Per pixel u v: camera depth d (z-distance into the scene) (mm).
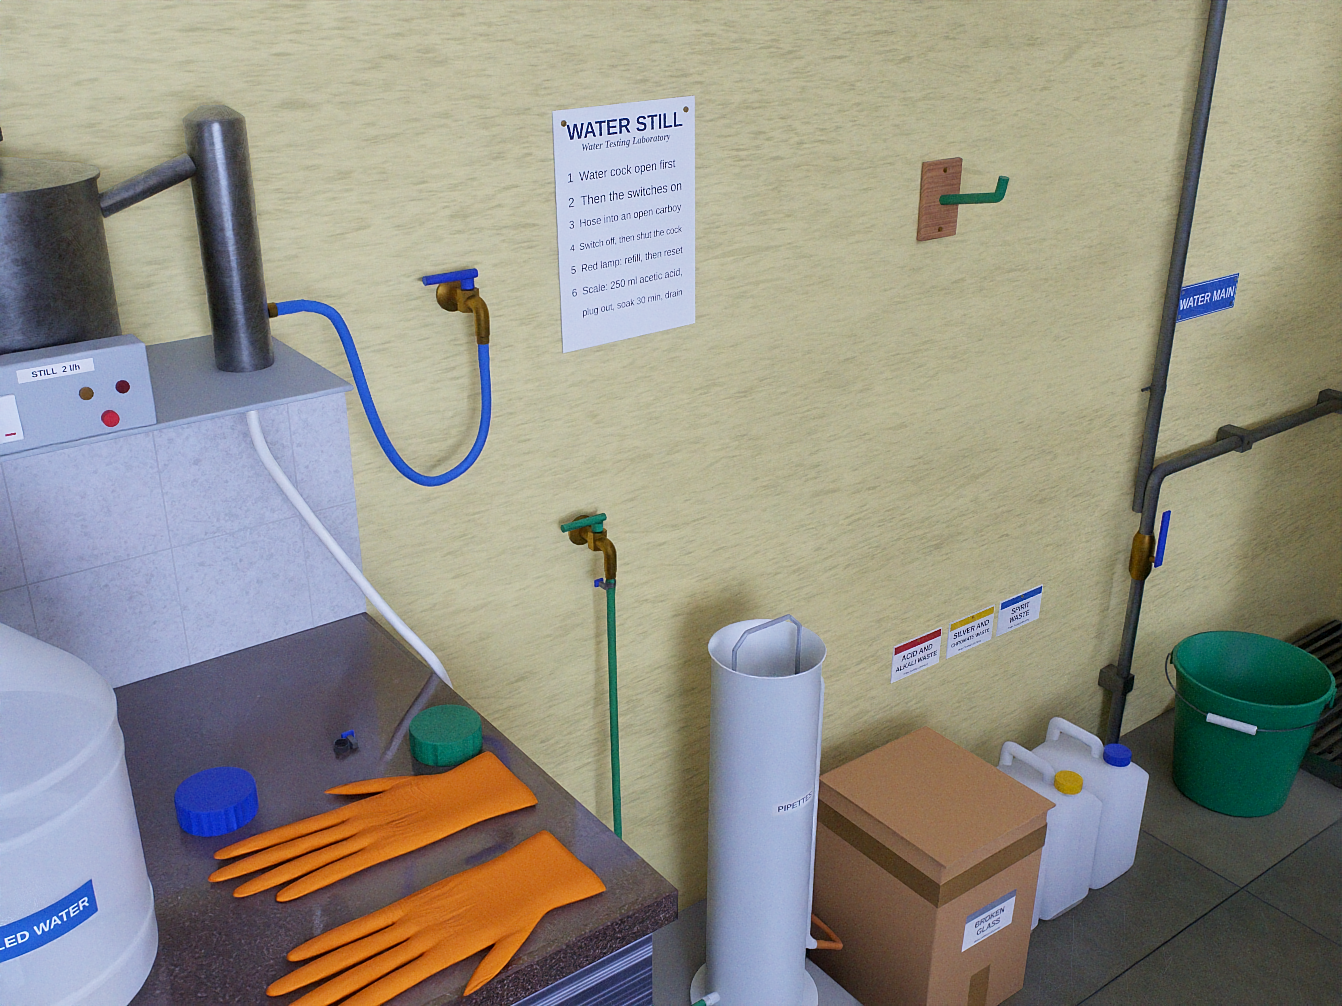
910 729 2455
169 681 1491
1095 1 2111
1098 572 2677
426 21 1454
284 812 1272
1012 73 2048
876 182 1947
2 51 1219
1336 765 2776
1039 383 2350
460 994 1056
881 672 2344
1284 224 2678
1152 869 2542
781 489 2037
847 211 1931
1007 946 2174
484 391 1566
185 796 1248
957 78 1979
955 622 2426
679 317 1801
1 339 1107
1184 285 2529
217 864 1201
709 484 1941
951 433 2245
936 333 2138
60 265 1116
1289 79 2519
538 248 1634
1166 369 2522
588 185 1645
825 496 2103
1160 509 2745
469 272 1536
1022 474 2408
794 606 2144
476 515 1708
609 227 1684
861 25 1833
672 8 1639
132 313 1365
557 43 1559
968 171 2060
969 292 2155
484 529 1723
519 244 1616
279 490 1520
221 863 1202
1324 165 2698
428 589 1700
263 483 1506
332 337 1508
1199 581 2949
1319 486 3159
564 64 1574
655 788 2084
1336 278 2881
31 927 939
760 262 1861
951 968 2085
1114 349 2457
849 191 1920
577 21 1566
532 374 1689
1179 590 2907
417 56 1461
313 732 1398
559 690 1893
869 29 1844
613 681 1840
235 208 1241
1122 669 2764
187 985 1064
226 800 1243
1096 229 2305
